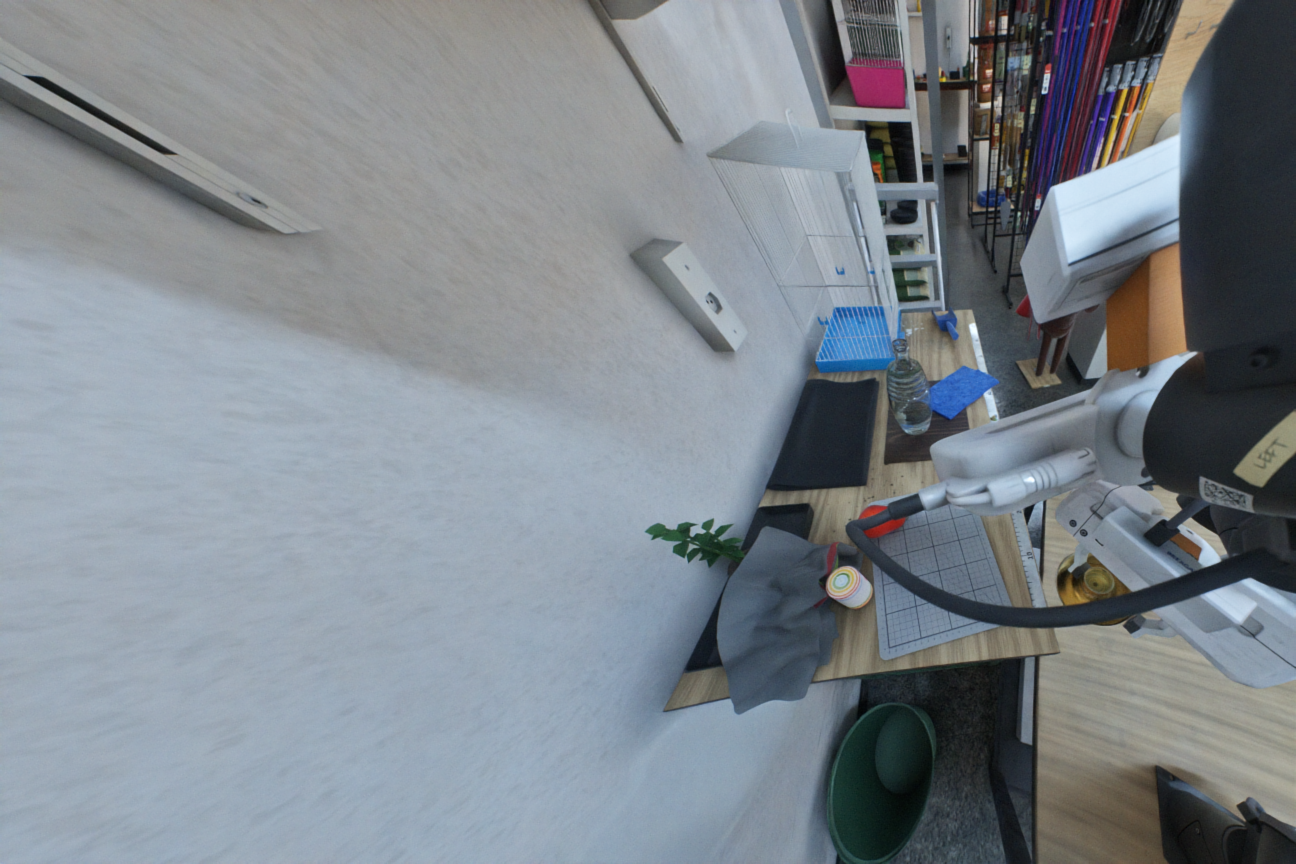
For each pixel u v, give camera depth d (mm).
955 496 111
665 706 398
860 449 657
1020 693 962
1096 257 91
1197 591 72
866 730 939
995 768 911
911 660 413
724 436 537
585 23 493
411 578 276
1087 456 106
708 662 417
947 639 425
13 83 235
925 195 1199
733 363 584
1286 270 56
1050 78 2183
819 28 1611
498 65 393
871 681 1155
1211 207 61
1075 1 2050
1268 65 51
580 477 352
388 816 278
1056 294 99
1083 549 310
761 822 592
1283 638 206
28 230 232
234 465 245
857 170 620
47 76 240
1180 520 174
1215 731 436
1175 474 99
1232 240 59
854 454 646
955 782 995
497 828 316
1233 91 54
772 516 556
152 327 241
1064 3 2025
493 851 317
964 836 938
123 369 234
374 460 271
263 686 247
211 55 279
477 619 296
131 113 256
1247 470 77
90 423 228
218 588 239
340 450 264
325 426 263
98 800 228
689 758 453
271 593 247
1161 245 96
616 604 371
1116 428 132
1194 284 69
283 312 263
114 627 227
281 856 257
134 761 231
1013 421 153
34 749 220
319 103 300
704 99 672
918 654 417
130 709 229
